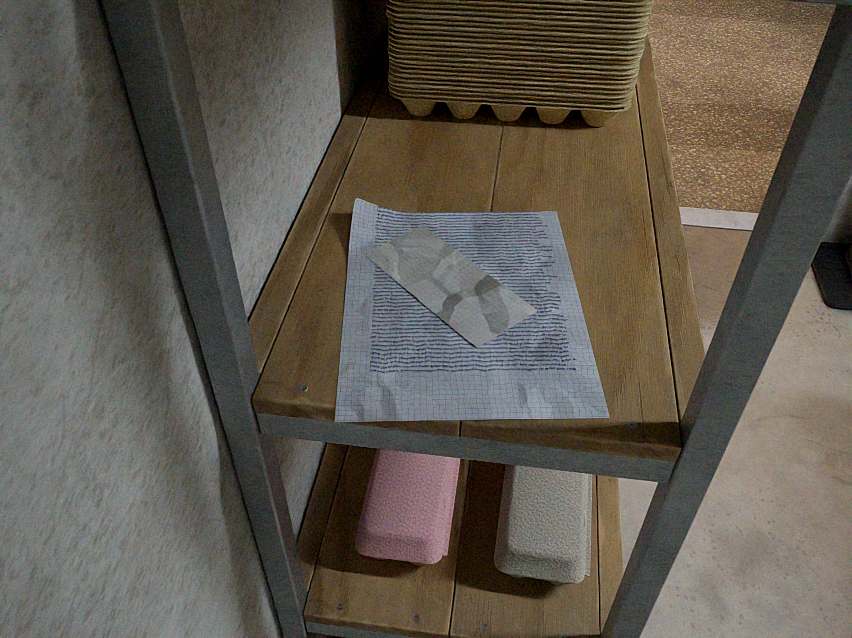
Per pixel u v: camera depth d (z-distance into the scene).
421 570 0.902
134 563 0.500
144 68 0.410
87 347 0.416
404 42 0.860
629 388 0.612
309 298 0.689
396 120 0.932
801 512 1.997
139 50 0.403
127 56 0.407
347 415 0.588
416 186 0.825
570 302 0.687
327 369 0.624
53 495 0.398
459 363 0.630
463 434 0.594
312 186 0.824
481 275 0.713
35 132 0.353
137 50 0.404
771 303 0.459
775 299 0.457
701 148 3.362
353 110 0.950
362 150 0.880
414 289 0.697
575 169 0.853
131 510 0.488
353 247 0.740
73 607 0.429
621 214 0.790
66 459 0.407
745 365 0.497
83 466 0.425
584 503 0.912
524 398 0.602
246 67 0.609
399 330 0.658
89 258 0.409
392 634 0.866
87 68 0.389
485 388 0.610
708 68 3.961
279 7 0.673
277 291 0.696
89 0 0.385
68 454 0.408
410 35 0.854
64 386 0.398
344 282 0.706
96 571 0.451
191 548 0.597
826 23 4.416
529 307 0.681
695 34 4.283
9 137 0.335
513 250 0.743
